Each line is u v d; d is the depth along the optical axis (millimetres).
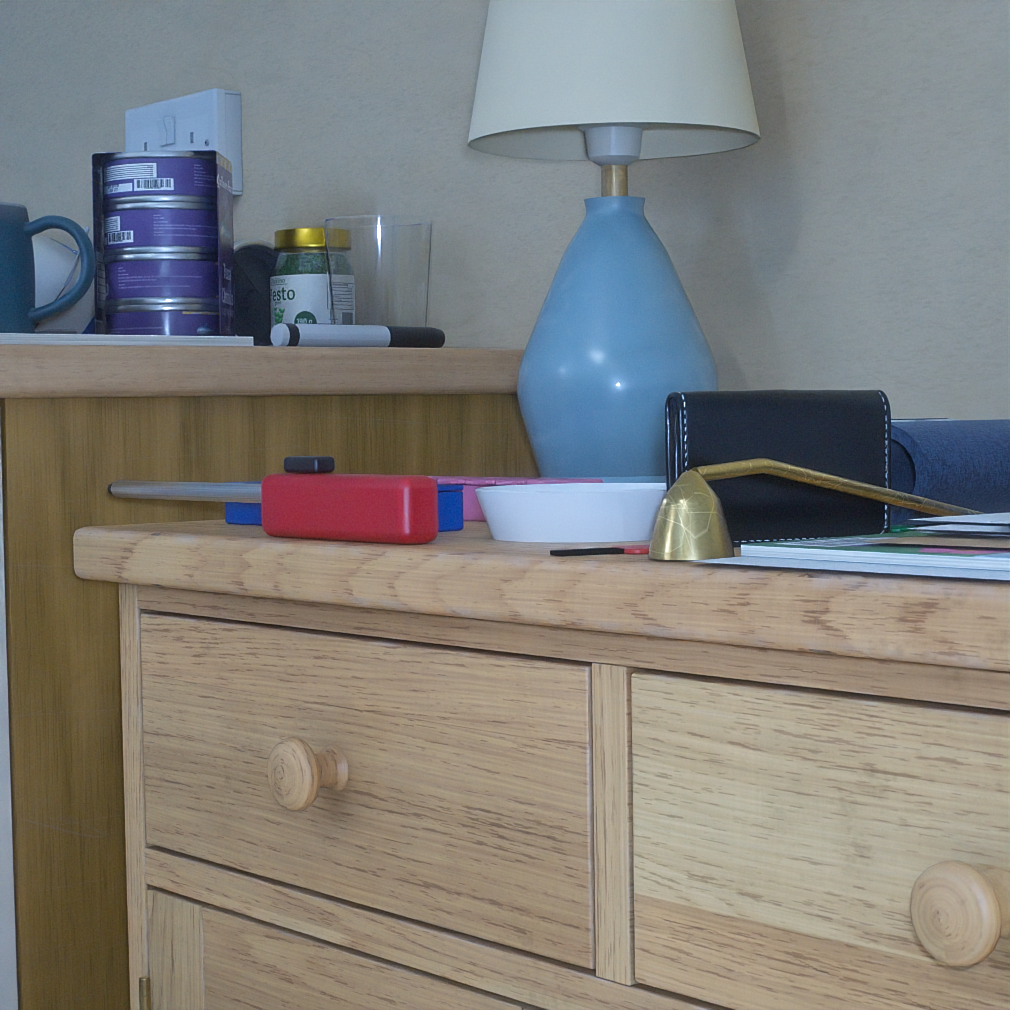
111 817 1216
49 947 1192
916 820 710
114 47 1848
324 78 1606
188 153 1436
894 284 1190
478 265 1473
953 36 1150
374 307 1568
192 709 1065
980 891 658
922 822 708
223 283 1456
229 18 1705
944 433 976
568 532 908
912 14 1171
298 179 1638
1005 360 1133
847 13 1208
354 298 1516
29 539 1179
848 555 724
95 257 1450
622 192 1210
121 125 1844
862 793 728
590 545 887
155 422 1230
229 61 1707
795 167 1243
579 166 1389
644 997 816
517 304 1442
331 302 1497
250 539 987
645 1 1141
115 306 1446
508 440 1405
